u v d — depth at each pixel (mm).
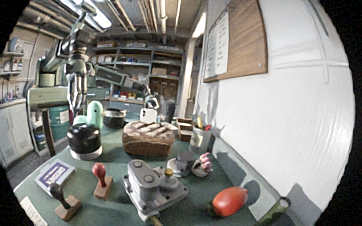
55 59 247
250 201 150
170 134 343
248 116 272
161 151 342
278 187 114
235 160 258
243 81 308
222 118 428
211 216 142
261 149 200
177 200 162
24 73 525
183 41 2173
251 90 268
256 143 222
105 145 340
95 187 162
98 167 151
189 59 1665
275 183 126
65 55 262
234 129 333
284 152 132
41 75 280
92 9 441
